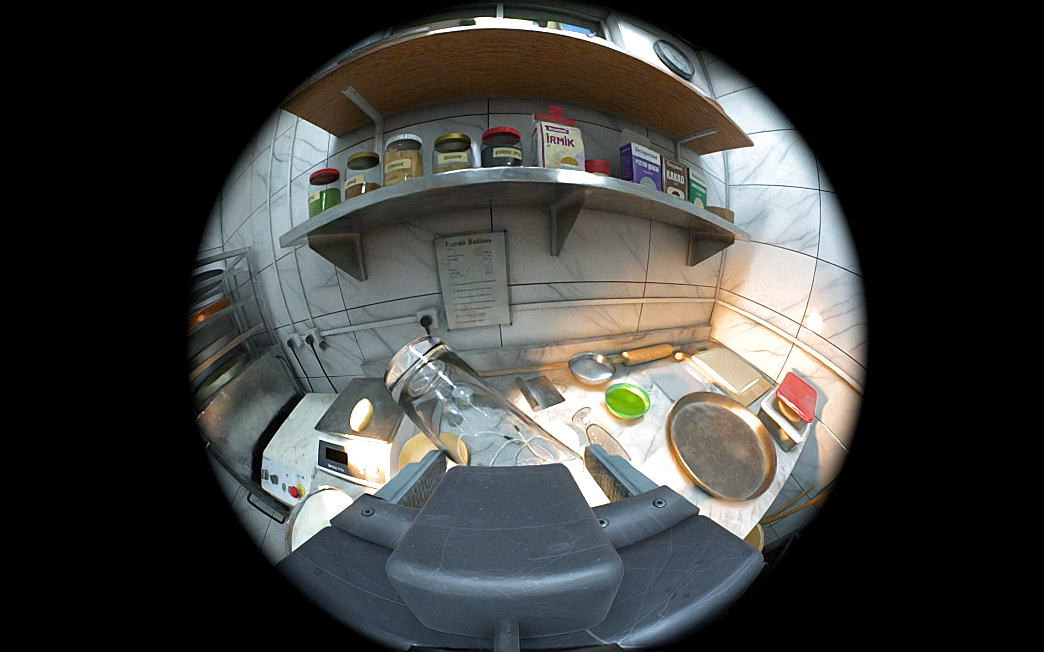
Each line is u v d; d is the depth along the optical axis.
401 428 0.406
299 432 0.394
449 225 0.519
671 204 0.331
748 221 0.484
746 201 0.448
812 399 0.198
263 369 0.371
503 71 0.212
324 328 0.561
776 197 0.279
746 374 0.530
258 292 0.343
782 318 0.419
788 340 0.392
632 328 0.801
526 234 0.572
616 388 0.577
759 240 0.460
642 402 0.519
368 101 0.179
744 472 0.245
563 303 0.685
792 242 0.287
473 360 0.695
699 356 0.693
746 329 0.635
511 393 0.636
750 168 0.334
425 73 0.164
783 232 0.316
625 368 0.724
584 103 0.346
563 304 0.686
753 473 0.228
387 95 0.191
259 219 0.246
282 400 0.456
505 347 0.728
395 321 0.608
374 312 0.589
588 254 0.630
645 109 0.302
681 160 0.470
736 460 0.285
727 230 0.379
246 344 0.418
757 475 0.217
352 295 0.542
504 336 0.720
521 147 0.436
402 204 0.311
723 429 0.386
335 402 0.412
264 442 0.286
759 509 0.143
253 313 0.399
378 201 0.251
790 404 0.240
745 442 0.317
